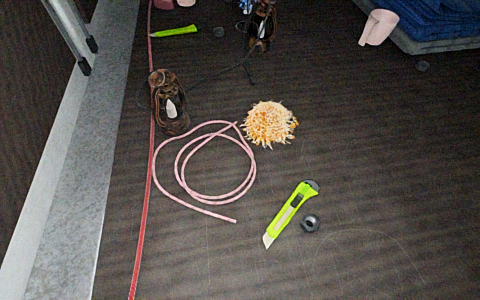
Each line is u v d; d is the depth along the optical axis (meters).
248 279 0.385
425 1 0.678
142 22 0.784
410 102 0.638
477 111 0.633
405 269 0.406
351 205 0.465
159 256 0.397
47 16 0.460
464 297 0.387
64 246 0.398
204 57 0.697
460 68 0.736
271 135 0.529
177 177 0.473
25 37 0.396
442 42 0.742
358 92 0.648
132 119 0.555
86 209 0.434
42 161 0.430
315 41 0.775
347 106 0.616
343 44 0.774
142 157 0.500
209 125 0.557
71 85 0.548
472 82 0.700
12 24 0.371
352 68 0.706
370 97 0.640
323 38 0.787
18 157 0.358
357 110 0.610
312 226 0.439
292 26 0.818
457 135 0.581
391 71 0.709
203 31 0.772
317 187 0.477
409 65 0.731
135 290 0.369
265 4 0.618
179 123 0.513
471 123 0.607
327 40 0.782
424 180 0.505
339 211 0.457
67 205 0.436
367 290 0.385
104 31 0.745
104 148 0.508
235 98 0.610
